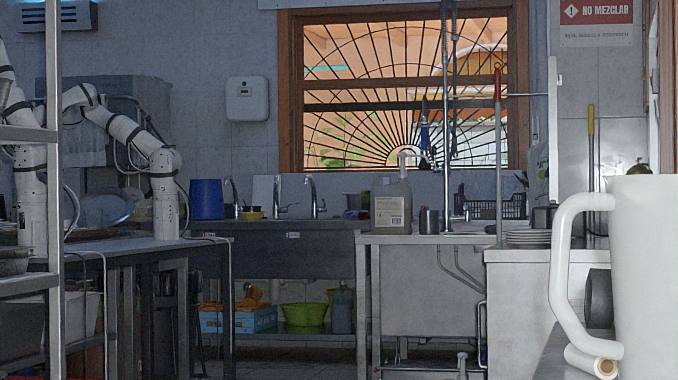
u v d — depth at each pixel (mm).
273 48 8119
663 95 3468
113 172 8268
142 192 7960
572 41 5116
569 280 3617
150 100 7815
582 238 4308
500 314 3663
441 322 5668
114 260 3664
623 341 947
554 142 5136
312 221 7277
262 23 8134
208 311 7466
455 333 5654
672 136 3463
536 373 1060
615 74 5080
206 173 8228
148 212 7688
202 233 7447
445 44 5576
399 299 5711
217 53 8205
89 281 6214
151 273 4633
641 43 5056
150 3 8307
